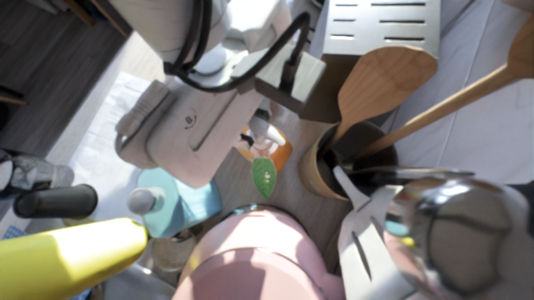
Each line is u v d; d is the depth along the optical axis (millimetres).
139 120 131
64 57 1477
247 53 161
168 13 106
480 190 74
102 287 350
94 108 418
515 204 70
